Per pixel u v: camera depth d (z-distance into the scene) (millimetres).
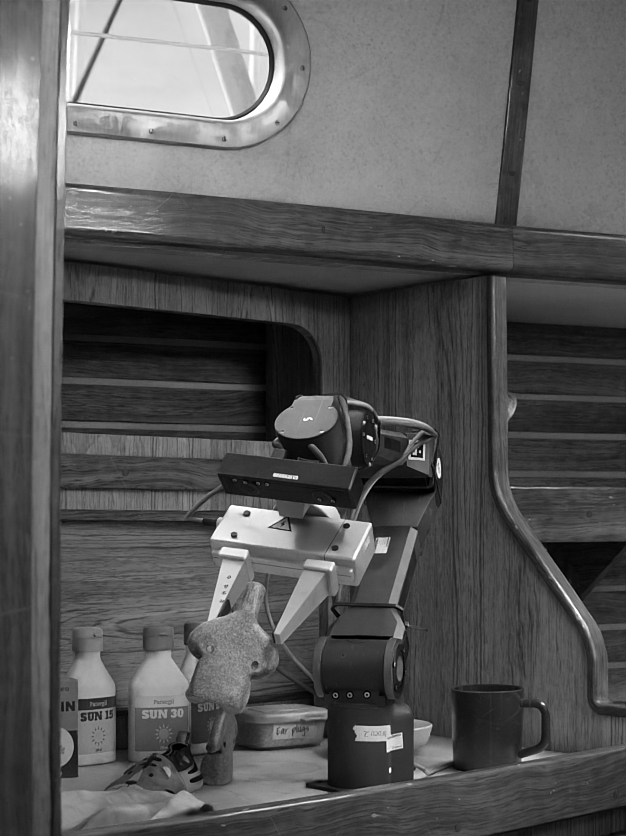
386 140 1813
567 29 1902
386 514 1699
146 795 1336
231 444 1912
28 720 781
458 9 1838
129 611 1817
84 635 1665
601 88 1925
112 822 1226
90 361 2085
